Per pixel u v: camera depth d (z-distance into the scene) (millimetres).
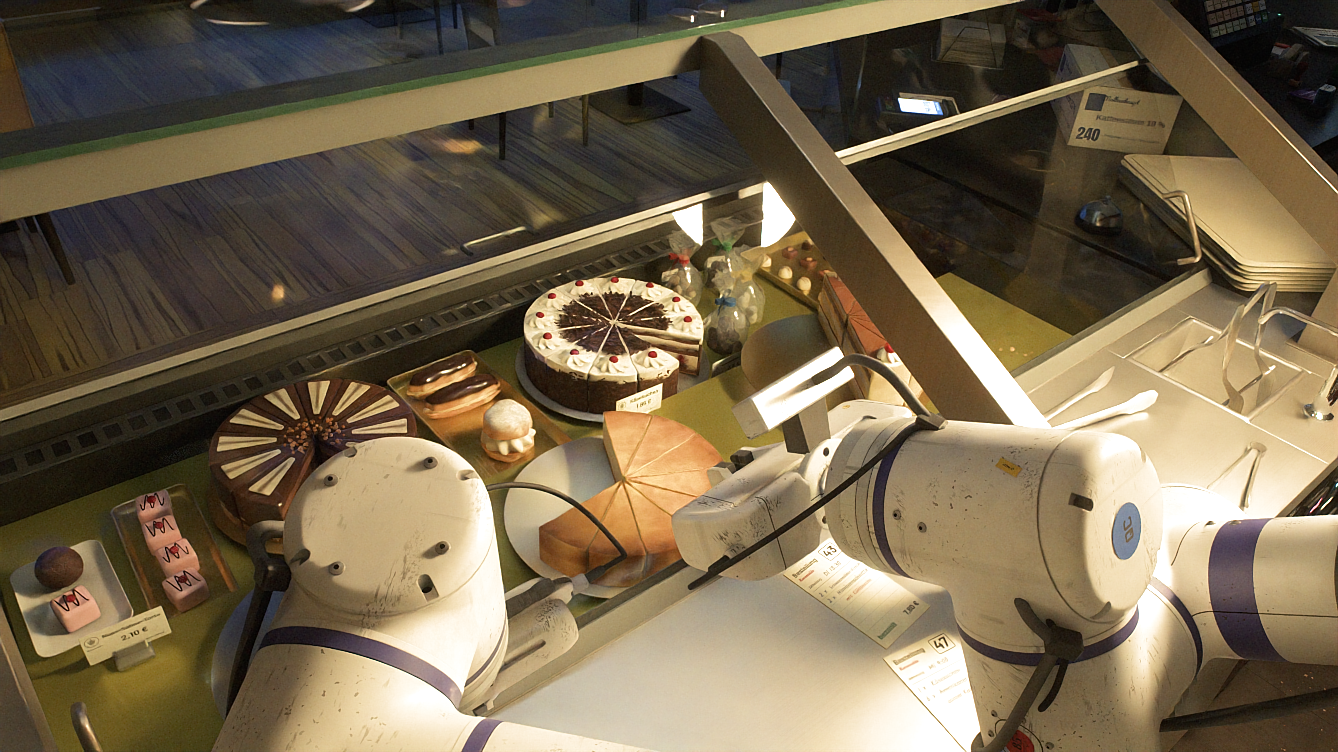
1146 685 530
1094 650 505
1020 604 501
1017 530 486
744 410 619
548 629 637
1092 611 481
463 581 448
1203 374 1483
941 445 544
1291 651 545
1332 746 1938
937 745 845
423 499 462
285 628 437
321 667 418
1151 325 1450
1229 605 560
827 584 991
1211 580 569
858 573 1006
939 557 532
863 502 567
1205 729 1957
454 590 445
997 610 514
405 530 451
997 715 544
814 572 1004
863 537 574
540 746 409
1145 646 542
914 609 970
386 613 432
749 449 737
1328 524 538
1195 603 573
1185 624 566
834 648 926
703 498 652
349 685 415
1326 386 1234
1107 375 1286
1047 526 474
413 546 447
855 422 702
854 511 573
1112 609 486
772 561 607
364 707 413
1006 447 514
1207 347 1464
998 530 495
